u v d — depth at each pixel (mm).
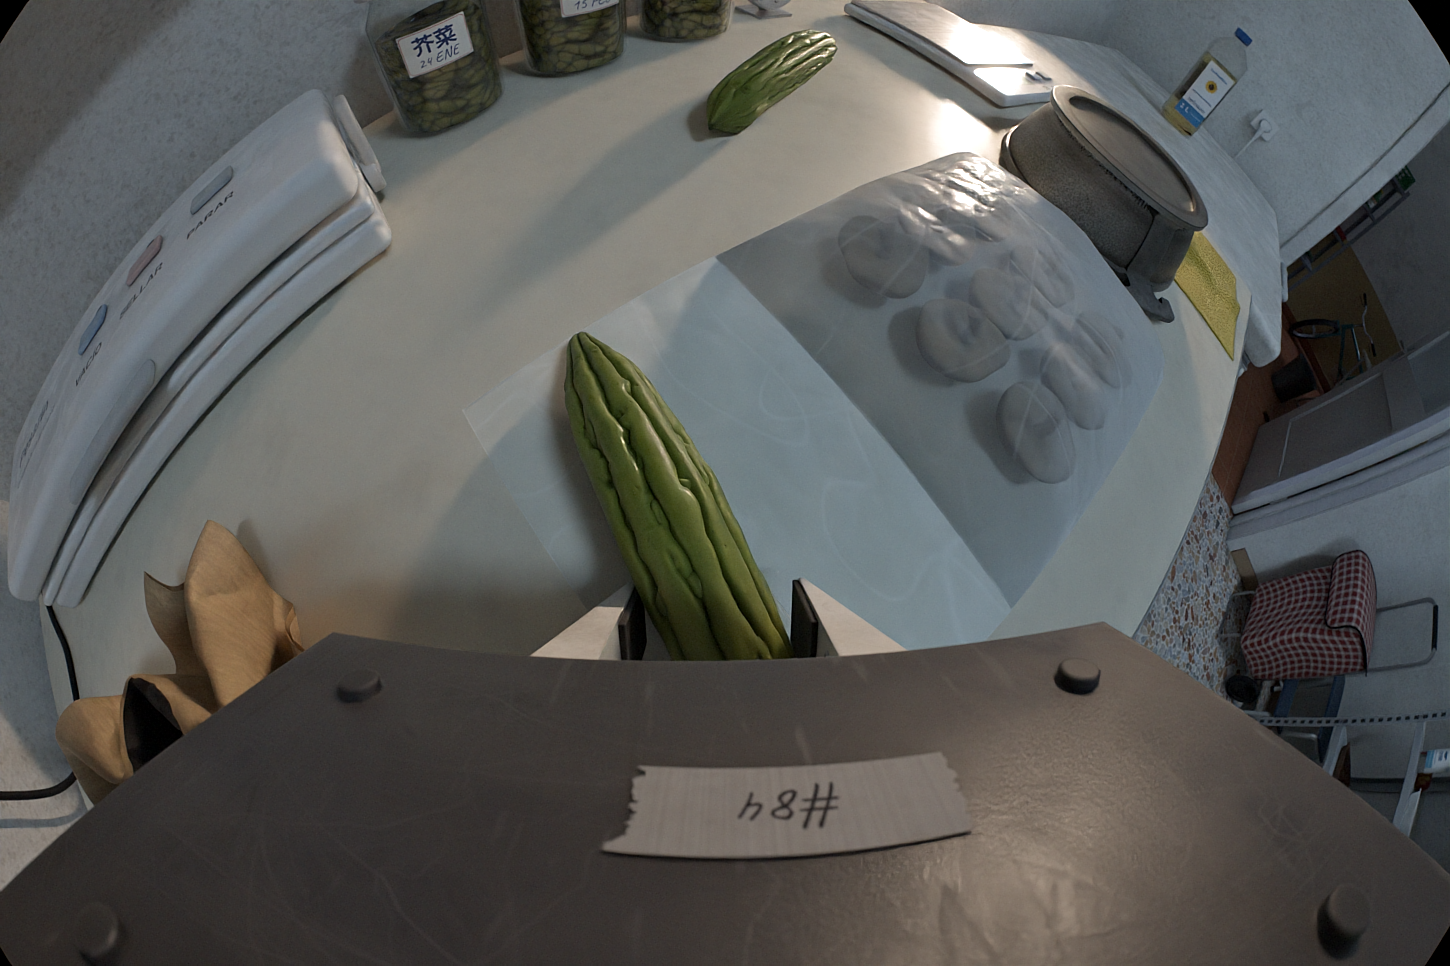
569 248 200
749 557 139
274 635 135
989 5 439
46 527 76
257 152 126
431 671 54
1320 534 749
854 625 112
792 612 149
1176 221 177
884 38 302
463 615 156
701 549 129
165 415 136
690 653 126
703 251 204
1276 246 398
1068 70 399
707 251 204
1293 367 1325
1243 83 364
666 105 237
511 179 212
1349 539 622
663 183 215
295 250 149
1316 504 765
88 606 121
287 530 156
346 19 147
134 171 97
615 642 115
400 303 188
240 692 95
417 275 192
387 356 180
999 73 280
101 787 53
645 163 219
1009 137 255
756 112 218
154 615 108
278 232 131
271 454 164
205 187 115
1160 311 219
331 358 178
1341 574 599
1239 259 324
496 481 170
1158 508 190
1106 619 173
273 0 93
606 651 105
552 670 57
